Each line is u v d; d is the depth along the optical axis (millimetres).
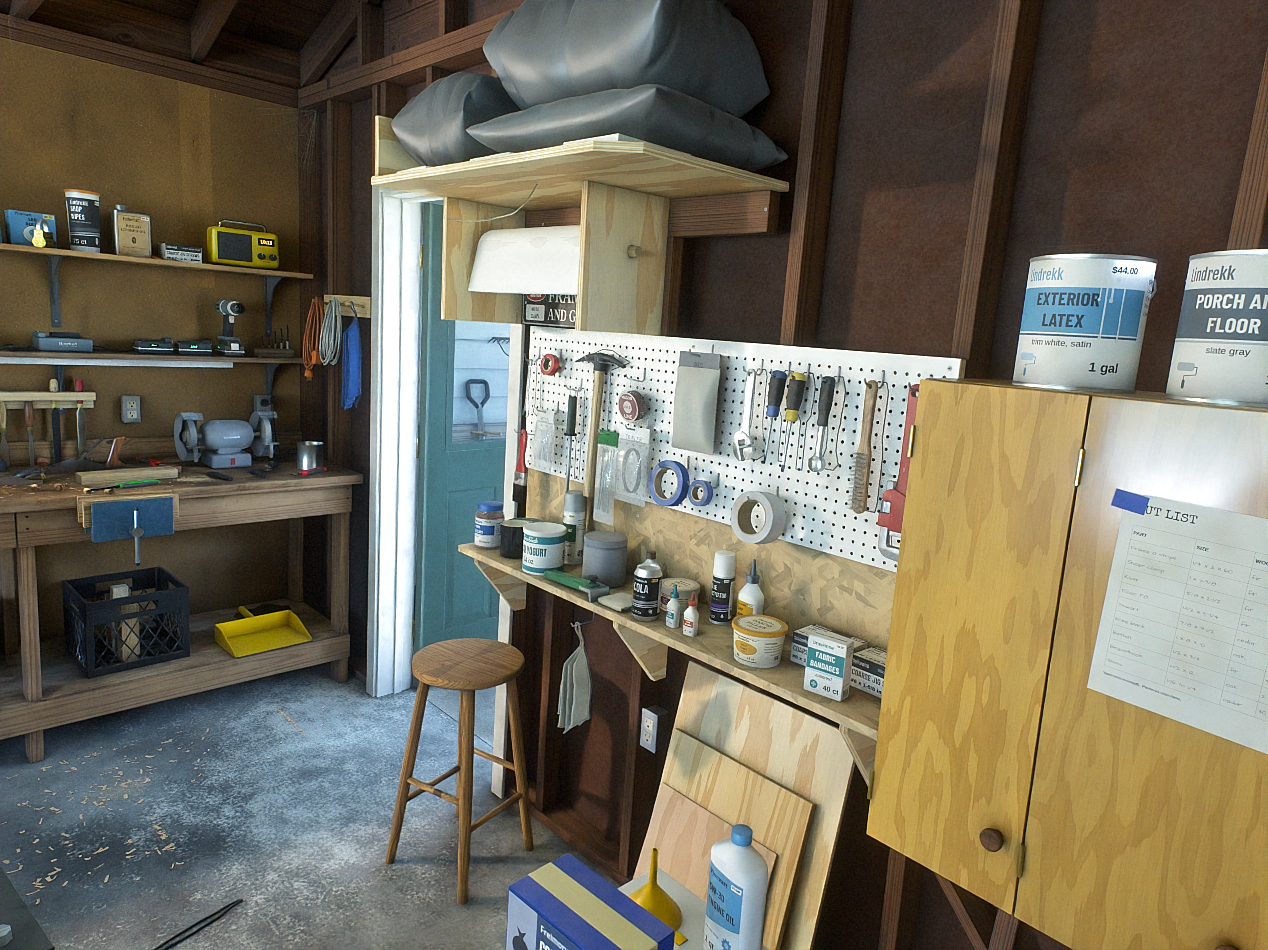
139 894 2282
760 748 1951
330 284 3572
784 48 1927
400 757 3032
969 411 1253
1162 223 1409
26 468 2902
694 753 2057
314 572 4044
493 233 2306
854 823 1929
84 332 3257
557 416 2432
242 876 2370
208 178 3458
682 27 1666
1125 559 1114
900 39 1722
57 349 3050
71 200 3026
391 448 3337
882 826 1412
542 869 1352
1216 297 1094
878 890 1896
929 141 1690
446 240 2292
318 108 3618
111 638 3291
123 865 2391
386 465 3334
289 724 3220
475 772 2964
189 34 3398
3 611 3145
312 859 2456
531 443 2535
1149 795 1116
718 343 1964
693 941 1428
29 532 2735
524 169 1771
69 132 3129
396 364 3292
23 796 2686
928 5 1675
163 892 2293
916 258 1725
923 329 1724
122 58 3203
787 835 1842
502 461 3698
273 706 3354
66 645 3219
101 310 3282
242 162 3534
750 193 1849
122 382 3369
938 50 1666
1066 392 1171
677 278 2061
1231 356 1083
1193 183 1375
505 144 1848
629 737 2350
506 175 1862
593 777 2625
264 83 3544
